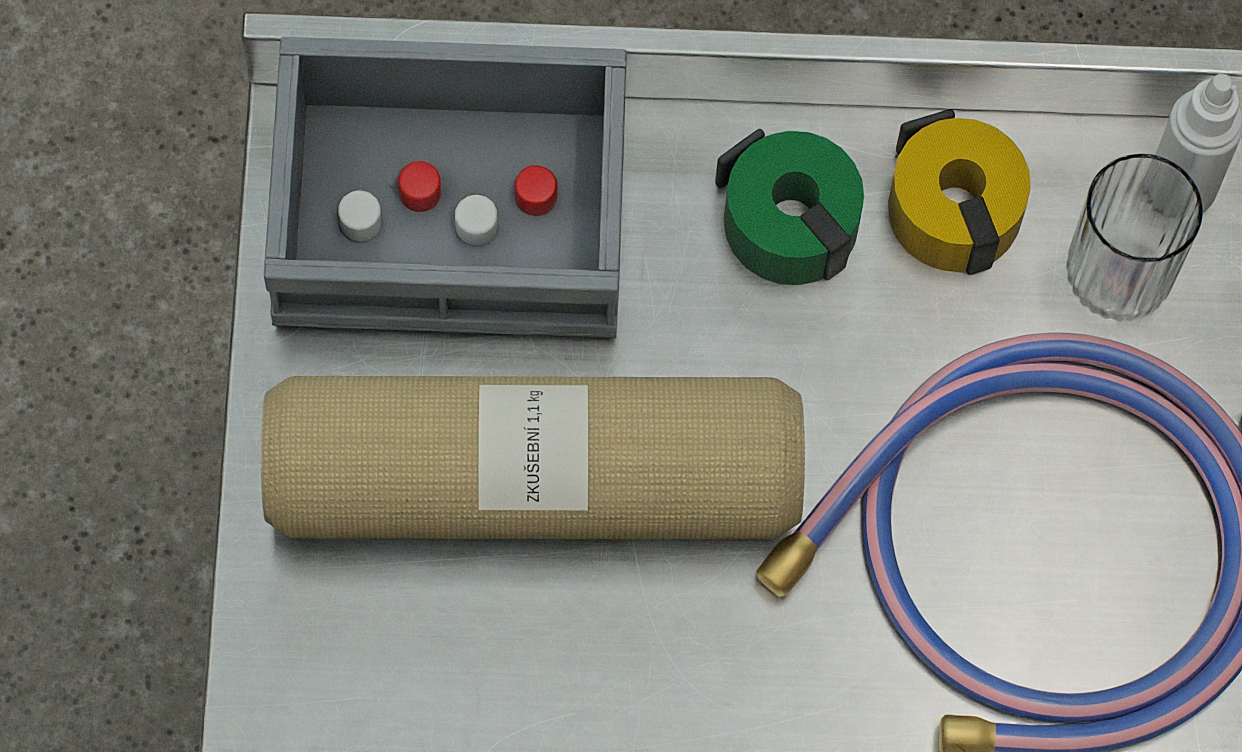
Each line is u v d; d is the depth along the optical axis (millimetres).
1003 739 1982
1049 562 2041
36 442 2906
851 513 2049
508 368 2078
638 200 2118
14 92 3020
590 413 1974
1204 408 2059
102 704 2827
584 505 1973
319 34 2087
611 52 2064
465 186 2104
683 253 2106
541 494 1970
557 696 2006
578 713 2003
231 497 2045
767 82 2117
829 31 3056
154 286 2958
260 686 2005
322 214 2095
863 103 2139
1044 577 2038
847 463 2061
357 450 1964
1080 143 2138
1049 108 2138
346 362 2077
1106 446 2068
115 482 2895
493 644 2017
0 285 2955
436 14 3055
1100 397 2067
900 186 2081
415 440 1965
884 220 2117
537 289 2012
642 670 2013
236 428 2061
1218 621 2012
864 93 2127
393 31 2088
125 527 2881
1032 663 2019
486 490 1968
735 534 1996
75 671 2836
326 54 2060
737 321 2091
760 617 2026
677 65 2100
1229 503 2038
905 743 2001
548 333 2072
